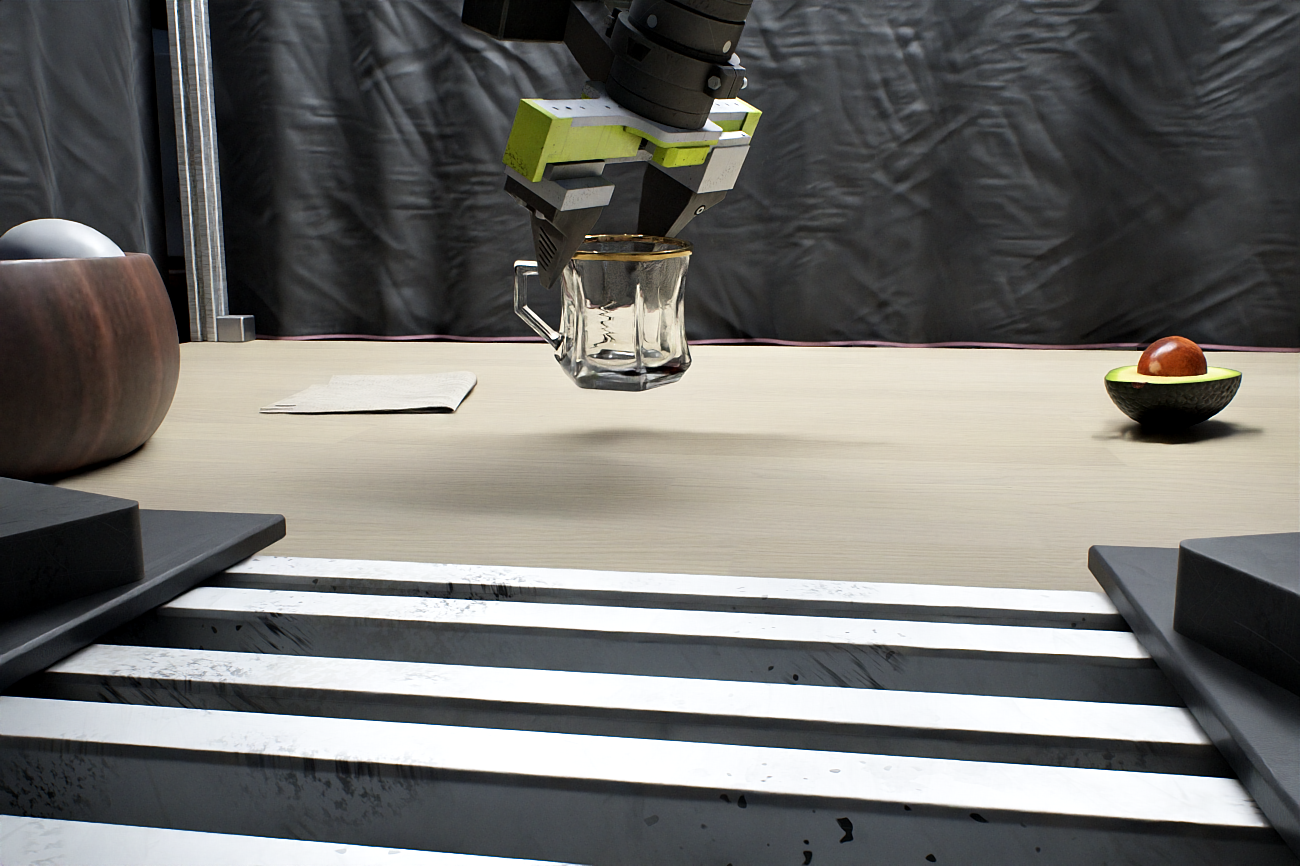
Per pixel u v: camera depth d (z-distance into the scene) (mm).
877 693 186
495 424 690
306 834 165
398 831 162
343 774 162
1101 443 622
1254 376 900
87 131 1075
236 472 555
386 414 730
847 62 1105
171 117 1457
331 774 162
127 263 568
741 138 655
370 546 424
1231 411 729
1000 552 413
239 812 166
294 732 172
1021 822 148
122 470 561
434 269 1233
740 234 1168
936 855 150
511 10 573
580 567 396
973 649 206
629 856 157
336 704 187
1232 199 1079
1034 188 1093
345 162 1218
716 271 1168
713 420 702
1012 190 1102
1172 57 1075
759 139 1153
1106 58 1066
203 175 1181
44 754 170
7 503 228
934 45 1081
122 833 144
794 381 881
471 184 1188
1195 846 144
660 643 213
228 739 170
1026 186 1096
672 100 575
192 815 167
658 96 574
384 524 456
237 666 199
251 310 1259
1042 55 1073
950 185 1112
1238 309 1087
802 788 154
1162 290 1115
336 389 813
